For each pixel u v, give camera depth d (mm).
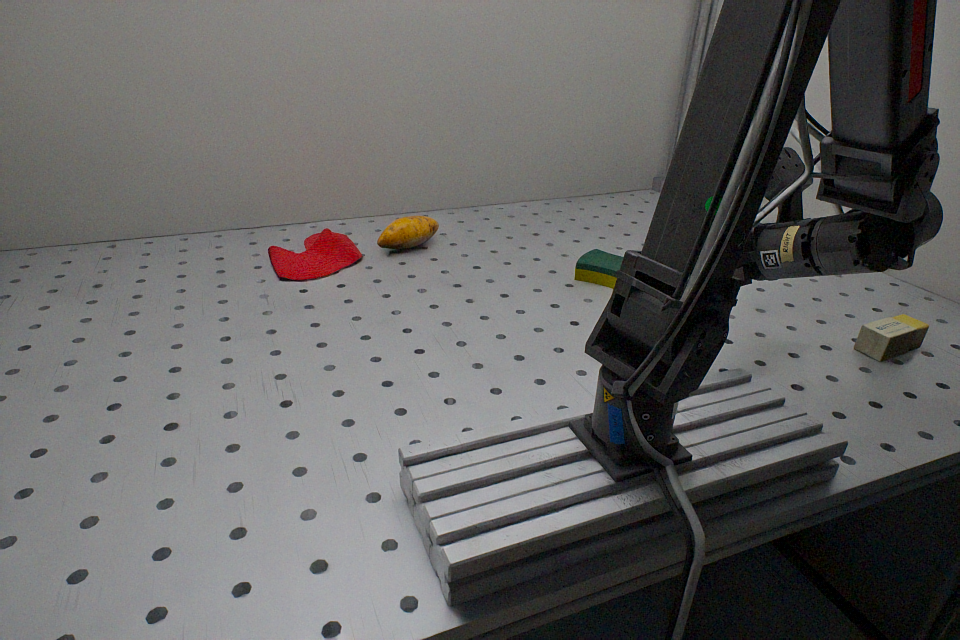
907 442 558
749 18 360
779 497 490
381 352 671
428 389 610
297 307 762
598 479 444
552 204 1180
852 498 513
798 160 609
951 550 1026
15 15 785
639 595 1084
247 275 844
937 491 1032
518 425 498
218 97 911
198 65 883
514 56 1054
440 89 1031
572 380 632
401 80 1000
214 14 863
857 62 443
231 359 653
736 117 368
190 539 436
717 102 378
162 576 409
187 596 396
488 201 1161
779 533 514
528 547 395
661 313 411
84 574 415
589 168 1214
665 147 1262
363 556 427
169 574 410
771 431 501
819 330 746
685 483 443
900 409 603
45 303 753
